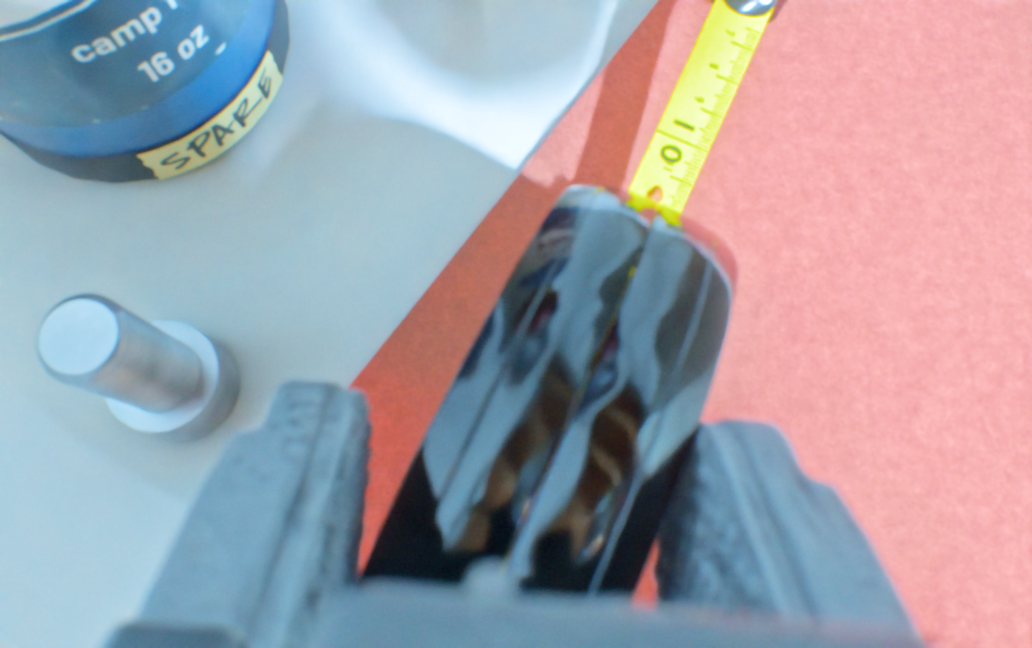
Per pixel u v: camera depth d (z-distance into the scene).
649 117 0.258
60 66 0.191
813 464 0.229
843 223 0.249
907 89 0.261
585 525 0.100
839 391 0.234
